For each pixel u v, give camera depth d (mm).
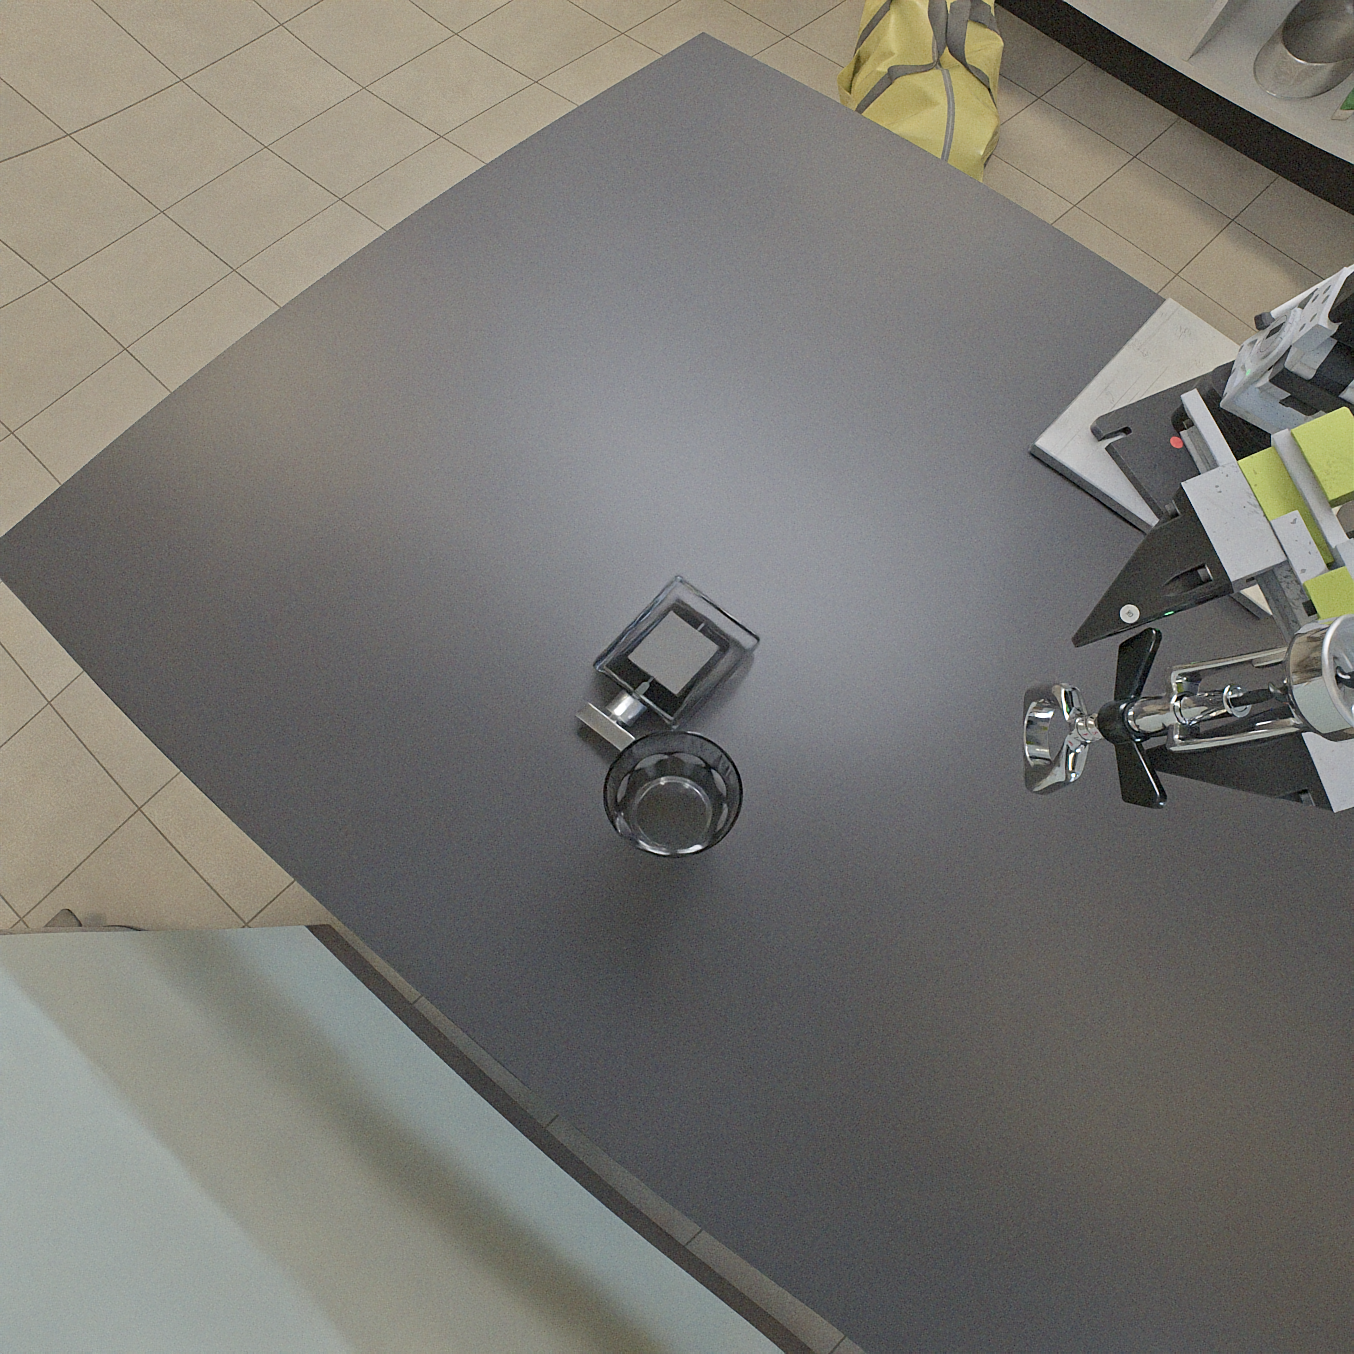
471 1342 674
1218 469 292
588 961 585
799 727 638
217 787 608
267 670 634
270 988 1020
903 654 658
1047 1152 559
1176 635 672
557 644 649
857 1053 575
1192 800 634
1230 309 1877
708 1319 1082
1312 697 230
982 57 1676
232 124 1923
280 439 689
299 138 1916
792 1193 548
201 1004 846
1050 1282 534
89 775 1471
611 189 777
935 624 666
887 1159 556
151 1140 599
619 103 813
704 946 591
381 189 1871
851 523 688
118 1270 502
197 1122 661
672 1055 570
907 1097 568
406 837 604
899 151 809
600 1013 576
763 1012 580
